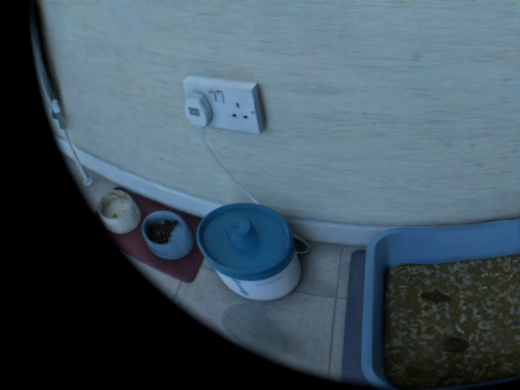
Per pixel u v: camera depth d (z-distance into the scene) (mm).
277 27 540
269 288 428
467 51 566
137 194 593
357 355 339
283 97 566
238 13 532
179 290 367
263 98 564
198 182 602
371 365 264
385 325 407
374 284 442
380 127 586
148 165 591
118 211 485
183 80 516
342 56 556
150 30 526
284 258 457
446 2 548
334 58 556
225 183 603
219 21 532
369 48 556
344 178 607
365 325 344
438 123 591
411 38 556
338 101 572
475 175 622
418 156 604
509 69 578
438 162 609
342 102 573
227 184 604
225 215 536
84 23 510
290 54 551
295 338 355
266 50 547
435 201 631
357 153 596
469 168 617
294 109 571
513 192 639
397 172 609
